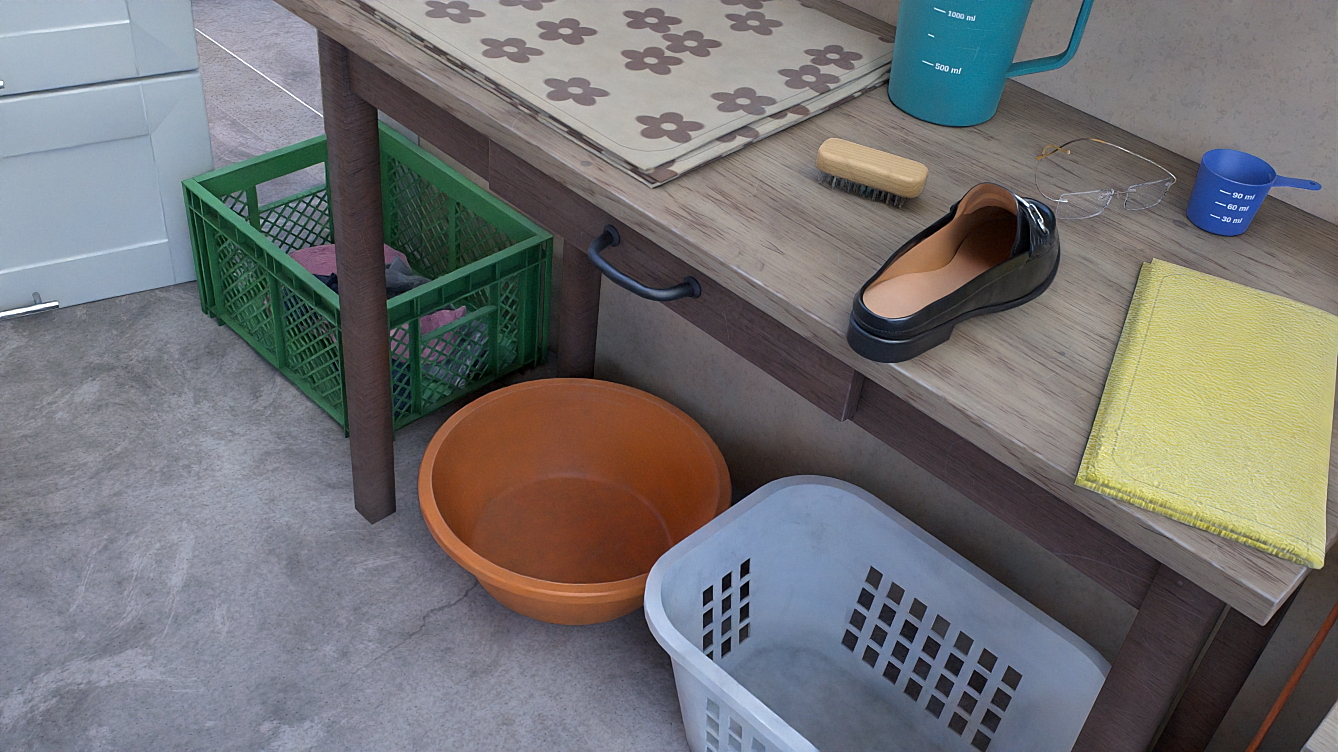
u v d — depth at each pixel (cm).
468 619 172.0
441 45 124.7
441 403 201.5
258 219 213.7
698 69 127.2
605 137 114.0
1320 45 112.8
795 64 129.2
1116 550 92.4
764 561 164.5
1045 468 88.7
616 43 129.9
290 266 186.9
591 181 111.3
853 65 130.2
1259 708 145.1
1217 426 91.4
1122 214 115.2
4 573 170.6
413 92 132.9
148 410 197.2
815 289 101.5
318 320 207.1
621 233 114.7
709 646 162.8
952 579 154.6
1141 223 114.3
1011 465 90.7
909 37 122.3
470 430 183.2
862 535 162.3
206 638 165.6
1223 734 150.1
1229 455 89.0
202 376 204.4
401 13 129.2
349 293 159.8
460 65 123.6
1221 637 134.9
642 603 174.0
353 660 165.1
